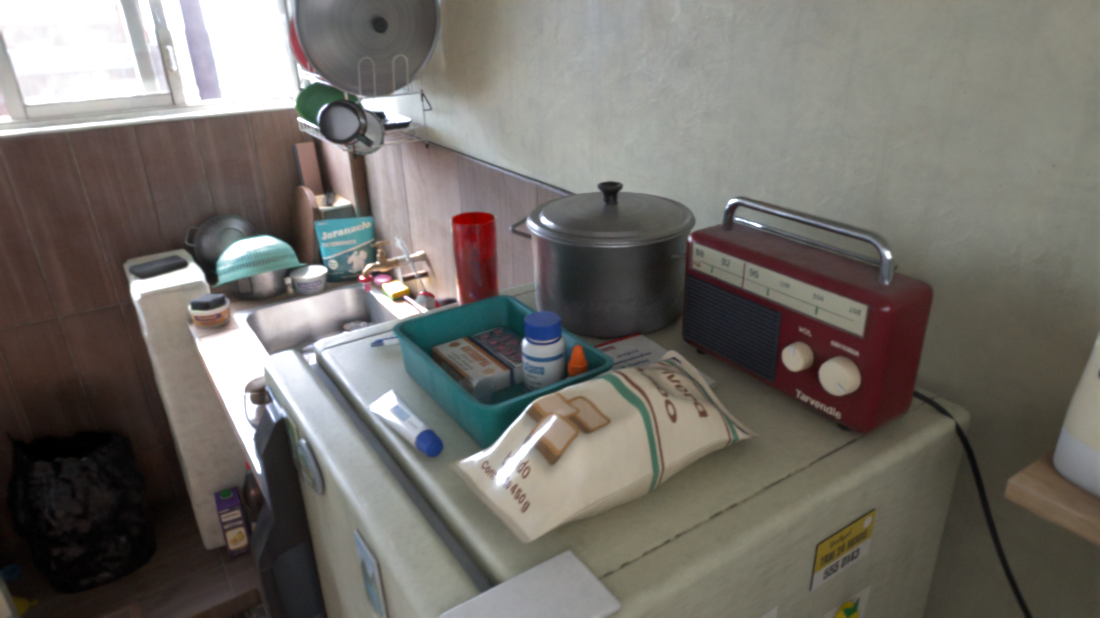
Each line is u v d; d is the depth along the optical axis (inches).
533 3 52.40
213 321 81.61
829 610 27.65
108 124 86.39
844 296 26.11
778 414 29.16
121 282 92.83
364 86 63.94
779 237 31.08
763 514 23.77
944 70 29.54
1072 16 25.54
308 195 93.33
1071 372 28.34
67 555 86.22
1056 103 26.57
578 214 35.55
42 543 85.53
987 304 30.36
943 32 29.22
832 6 32.95
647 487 24.41
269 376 34.23
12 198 83.82
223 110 93.37
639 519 23.71
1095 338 27.37
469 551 23.59
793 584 25.30
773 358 29.63
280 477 33.48
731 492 24.82
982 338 30.88
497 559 22.29
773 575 24.28
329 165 98.52
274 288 89.01
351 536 26.50
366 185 95.71
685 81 41.82
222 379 71.02
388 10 61.27
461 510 24.37
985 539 33.28
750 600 23.96
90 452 95.03
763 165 38.54
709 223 43.08
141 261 90.79
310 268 92.04
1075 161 26.52
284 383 32.90
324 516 30.56
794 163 36.79
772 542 23.51
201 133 92.27
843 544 26.30
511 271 64.99
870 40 31.84
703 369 32.68
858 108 33.09
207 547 95.70
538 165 57.56
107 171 88.03
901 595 31.21
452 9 62.91
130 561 91.28
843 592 27.82
